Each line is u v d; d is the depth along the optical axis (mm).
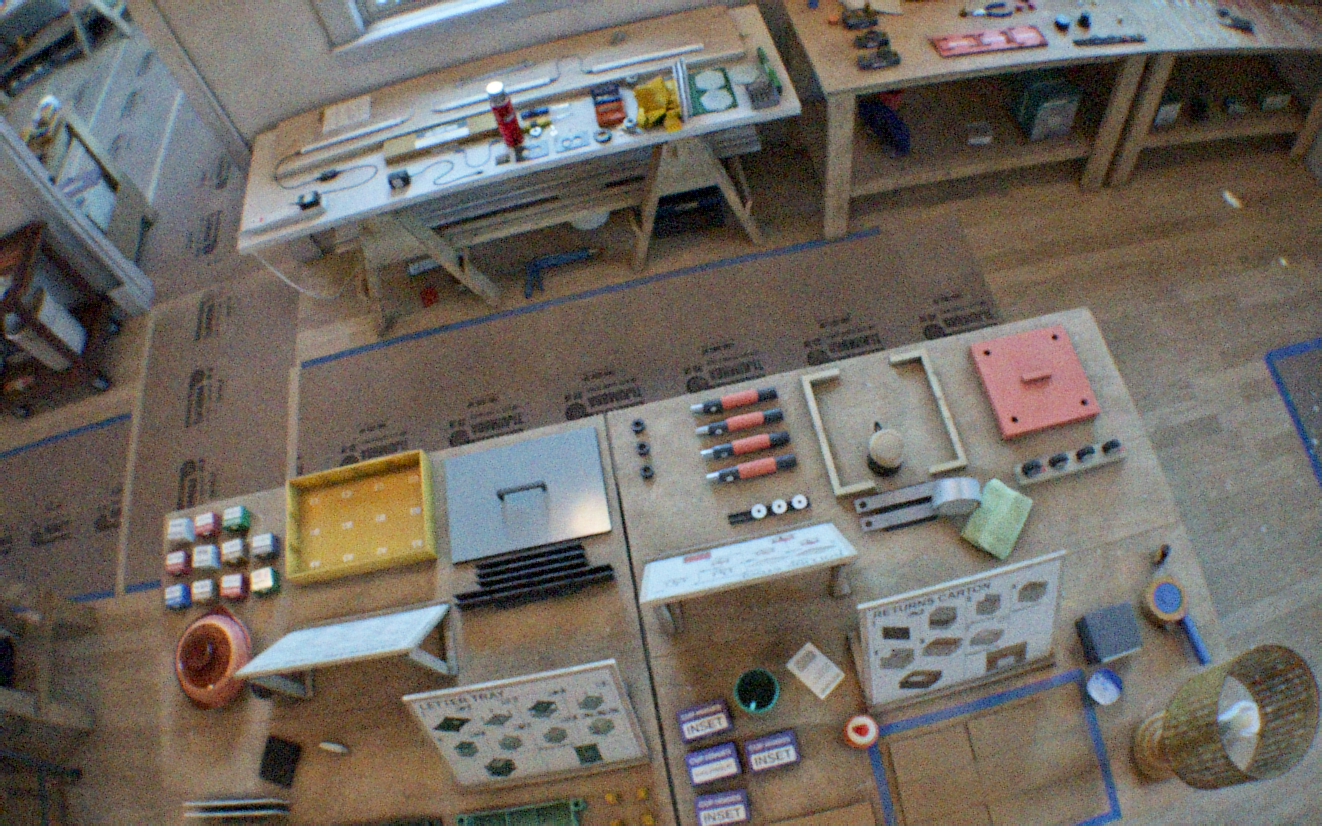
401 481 2176
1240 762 1569
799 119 3381
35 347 3242
